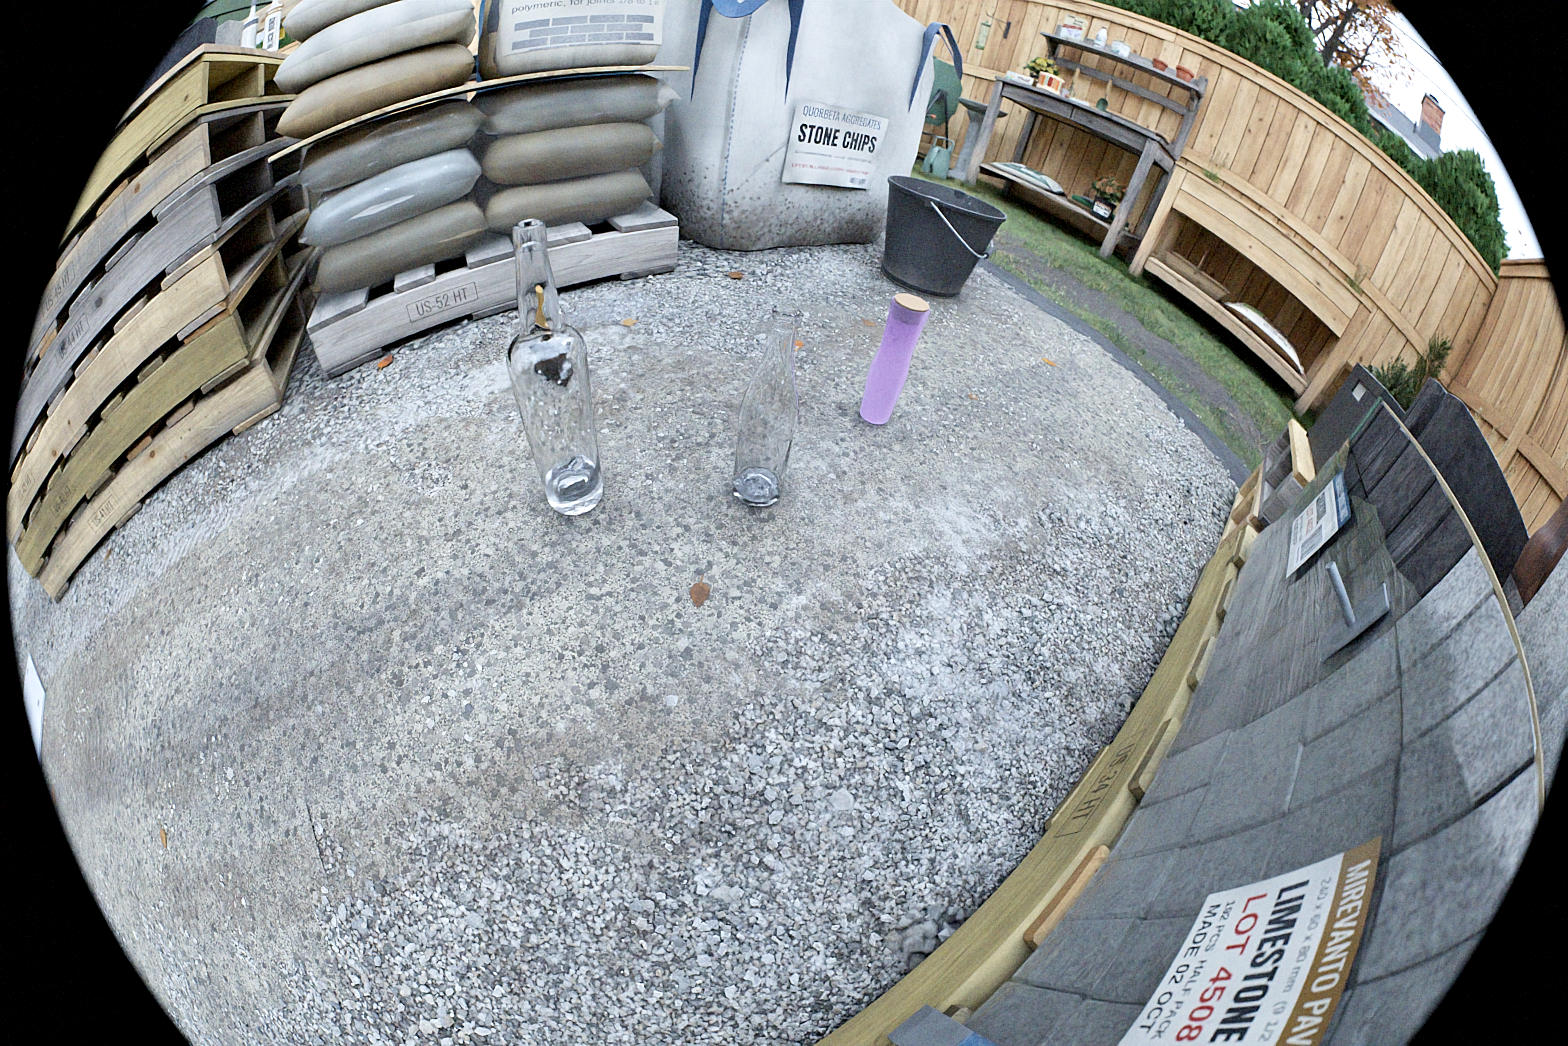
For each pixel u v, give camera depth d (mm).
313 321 525
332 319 548
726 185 943
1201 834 193
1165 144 1606
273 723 284
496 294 762
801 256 1138
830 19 683
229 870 157
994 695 480
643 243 885
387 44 291
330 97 289
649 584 494
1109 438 862
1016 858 370
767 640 481
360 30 227
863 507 614
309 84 243
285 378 579
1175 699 382
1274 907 89
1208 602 510
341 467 503
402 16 264
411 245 604
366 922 215
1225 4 996
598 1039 220
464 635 414
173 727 200
